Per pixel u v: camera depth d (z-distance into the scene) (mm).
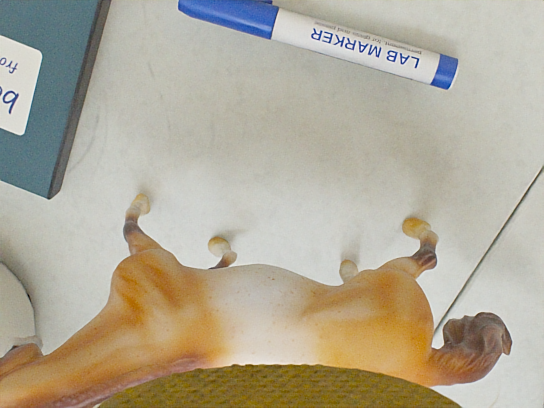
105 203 387
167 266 293
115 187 383
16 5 338
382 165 360
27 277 412
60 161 367
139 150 373
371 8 332
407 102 346
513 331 385
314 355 259
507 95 339
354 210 371
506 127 345
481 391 402
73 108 354
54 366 258
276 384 193
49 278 410
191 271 296
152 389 191
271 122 359
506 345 340
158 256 299
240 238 385
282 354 263
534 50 330
